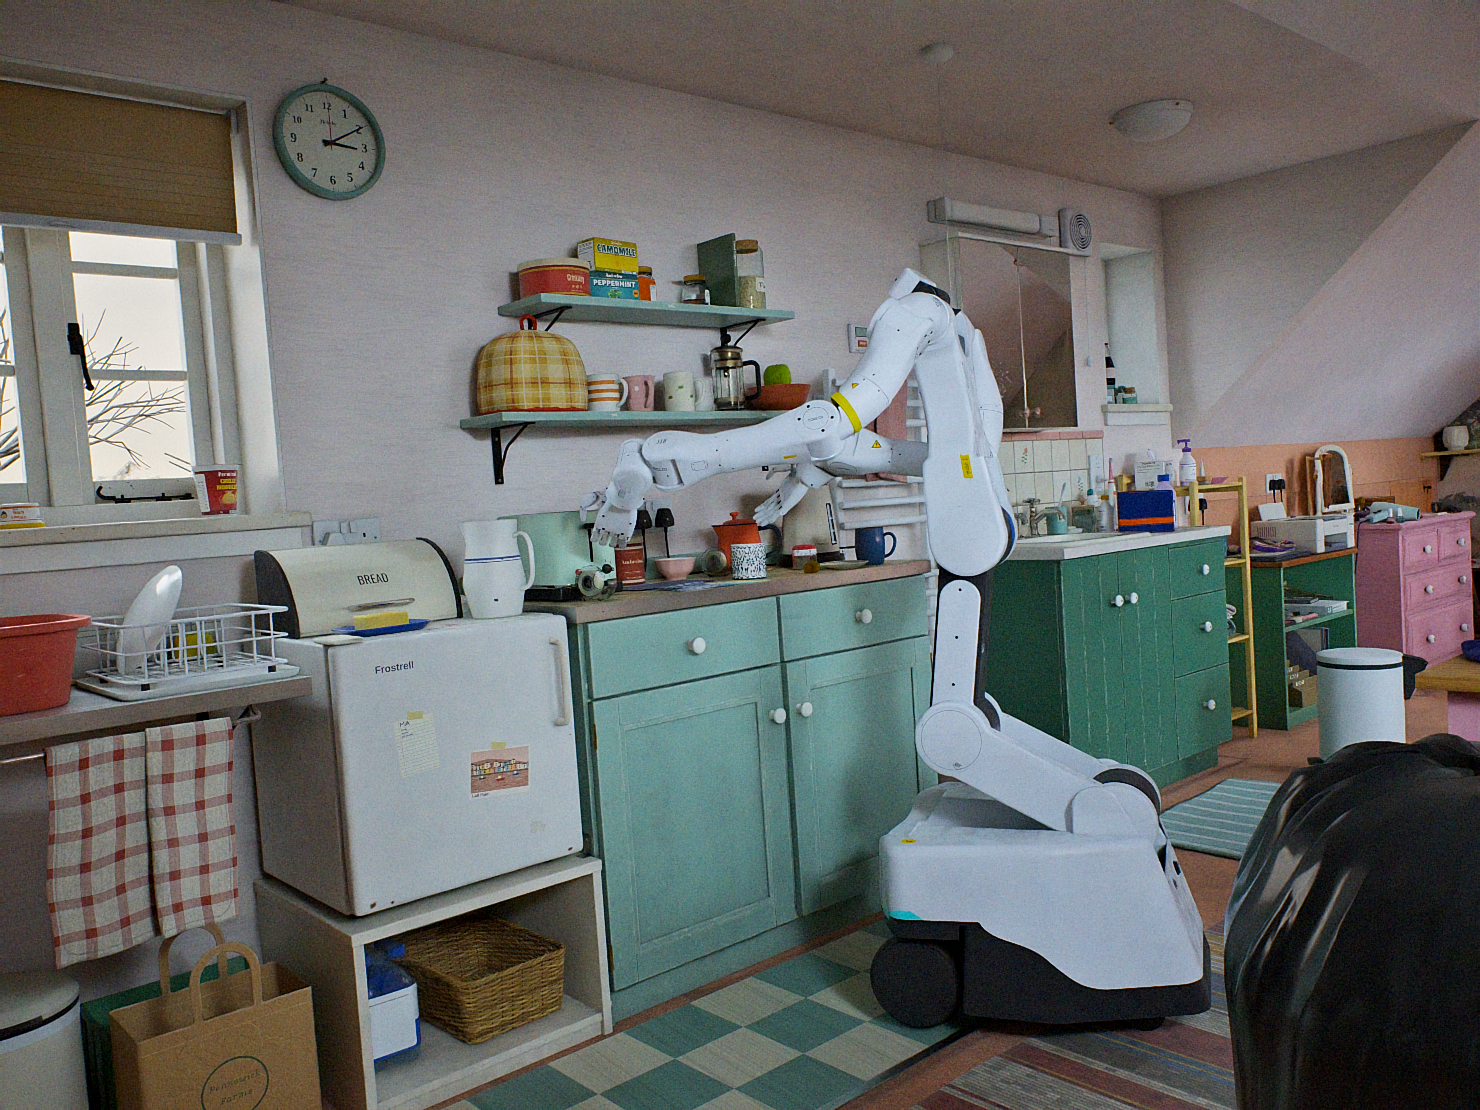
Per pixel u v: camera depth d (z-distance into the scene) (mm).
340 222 2591
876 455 2699
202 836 1919
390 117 2668
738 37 2862
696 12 2699
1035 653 3665
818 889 2868
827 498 3254
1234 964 1035
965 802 2669
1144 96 3528
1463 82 3756
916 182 3869
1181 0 2818
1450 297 5236
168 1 2360
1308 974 929
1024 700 3711
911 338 2241
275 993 2236
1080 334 4497
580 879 2473
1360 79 3504
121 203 2364
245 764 2453
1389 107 3809
